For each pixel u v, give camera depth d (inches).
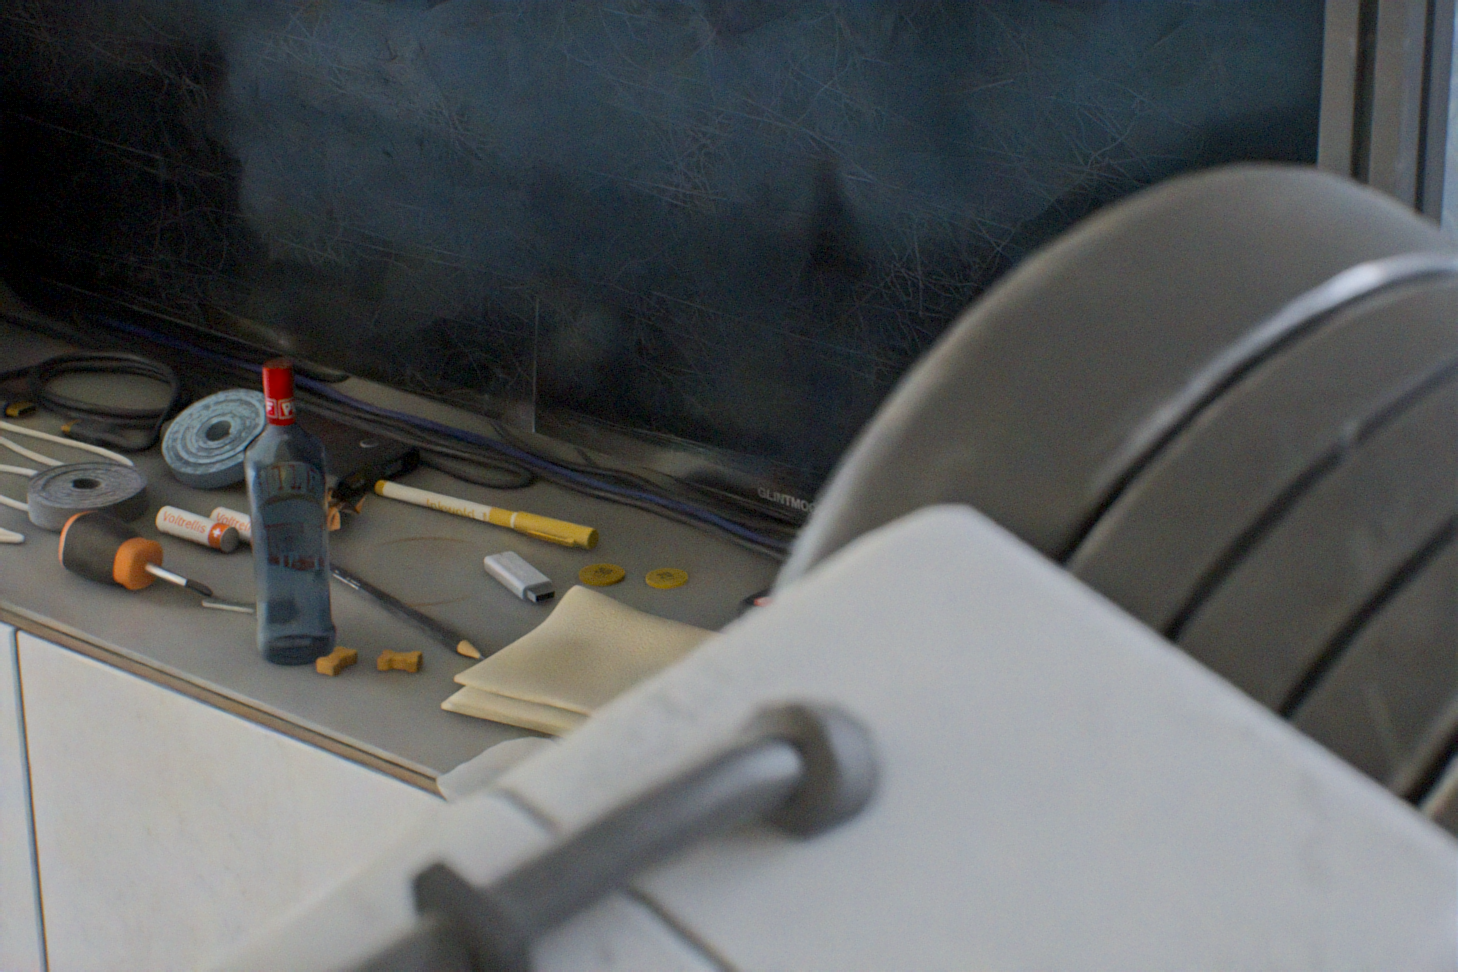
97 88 88.39
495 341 82.25
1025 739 12.63
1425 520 12.96
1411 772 12.51
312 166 84.37
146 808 77.39
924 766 12.55
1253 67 67.22
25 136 90.70
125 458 85.37
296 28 83.29
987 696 12.78
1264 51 66.97
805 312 76.04
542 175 79.72
